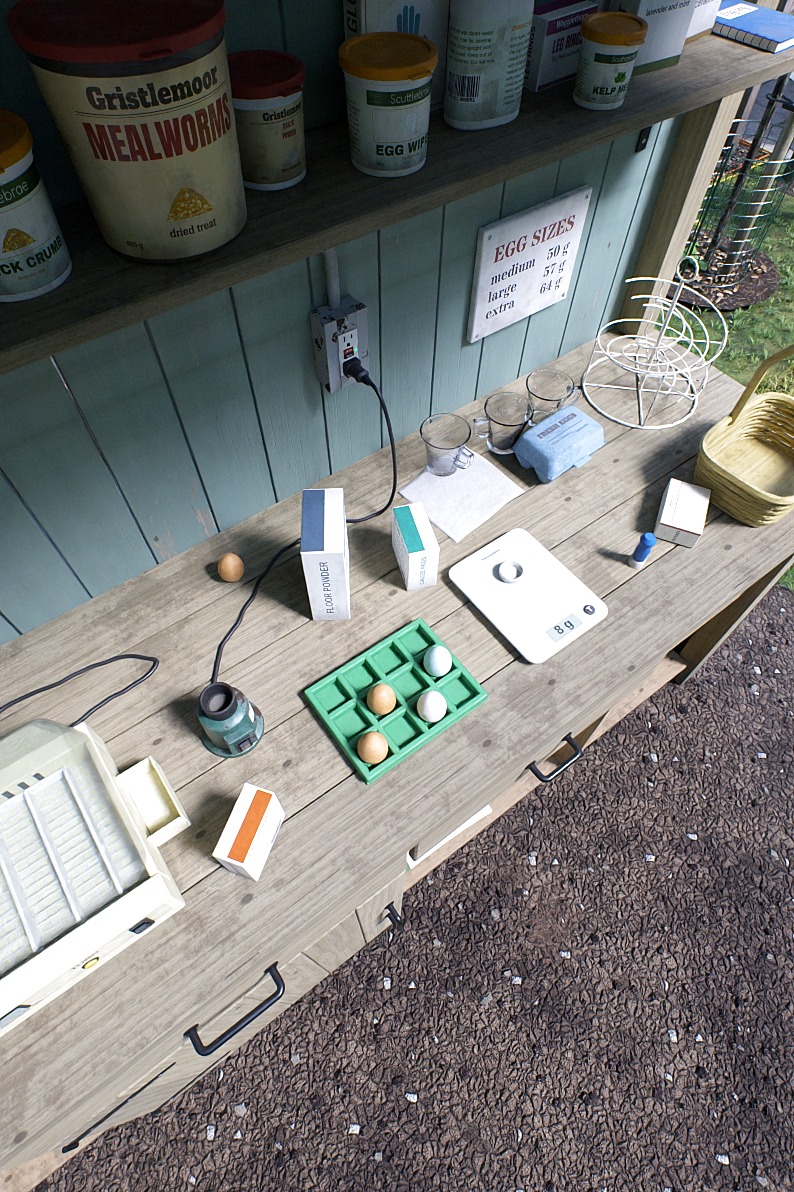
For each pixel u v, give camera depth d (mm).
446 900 1606
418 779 902
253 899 819
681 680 1902
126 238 579
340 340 945
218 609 1055
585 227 1168
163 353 842
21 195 514
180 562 1106
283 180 668
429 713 908
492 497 1184
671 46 830
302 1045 1445
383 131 650
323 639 1024
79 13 494
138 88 479
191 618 1045
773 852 1660
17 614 998
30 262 548
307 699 956
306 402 1054
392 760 897
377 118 641
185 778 903
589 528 1146
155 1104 1165
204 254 600
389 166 678
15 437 801
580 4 780
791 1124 1369
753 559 1109
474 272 1072
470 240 1024
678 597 1066
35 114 598
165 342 833
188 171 538
